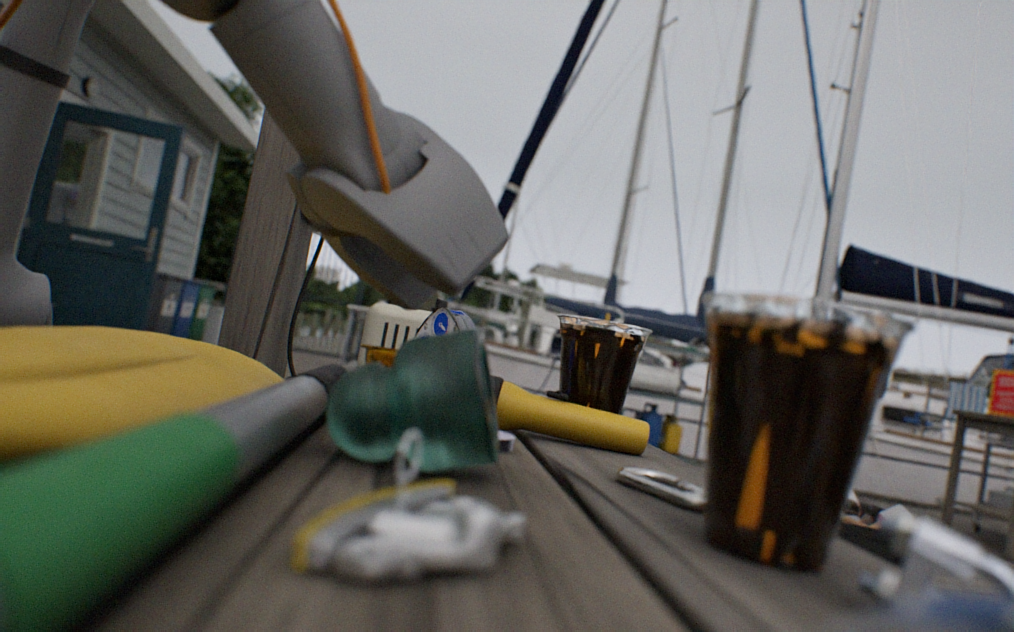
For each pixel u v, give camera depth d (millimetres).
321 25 386
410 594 189
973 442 6887
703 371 7961
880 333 277
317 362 10117
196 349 518
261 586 177
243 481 296
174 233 8395
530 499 338
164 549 207
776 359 283
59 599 119
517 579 217
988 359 10041
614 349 631
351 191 404
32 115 531
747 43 14327
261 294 814
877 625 103
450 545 214
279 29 371
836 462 283
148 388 341
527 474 405
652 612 209
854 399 281
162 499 164
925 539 235
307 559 191
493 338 7252
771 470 284
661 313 13829
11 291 563
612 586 227
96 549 131
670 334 13859
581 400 637
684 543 304
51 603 116
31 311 575
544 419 573
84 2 530
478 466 403
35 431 238
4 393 240
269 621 158
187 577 174
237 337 808
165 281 6746
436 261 417
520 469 418
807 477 281
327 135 401
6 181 535
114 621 146
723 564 280
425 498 265
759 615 224
